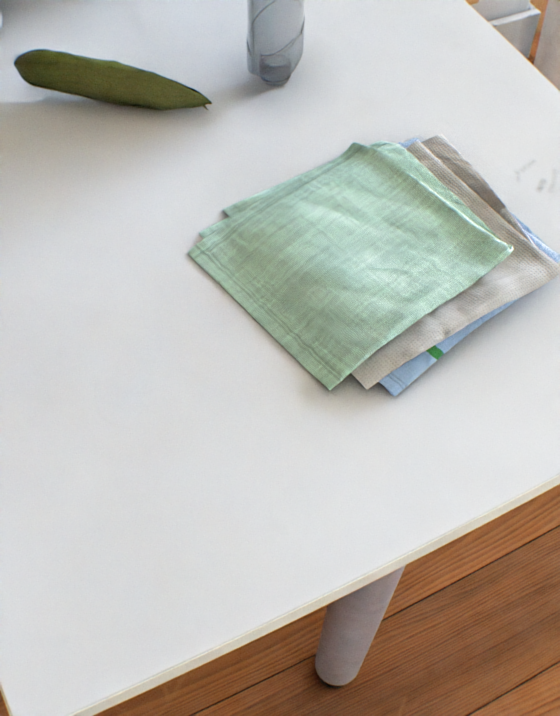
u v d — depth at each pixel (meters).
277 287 0.616
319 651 1.059
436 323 0.586
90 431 0.562
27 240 0.649
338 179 0.661
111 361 0.591
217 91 0.741
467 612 1.231
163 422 0.566
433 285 0.600
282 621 0.505
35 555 0.516
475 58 0.770
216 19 0.798
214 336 0.602
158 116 0.724
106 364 0.590
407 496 0.538
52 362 0.590
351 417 0.569
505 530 1.300
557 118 0.728
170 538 0.523
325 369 0.582
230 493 0.539
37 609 0.498
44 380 0.583
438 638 1.211
